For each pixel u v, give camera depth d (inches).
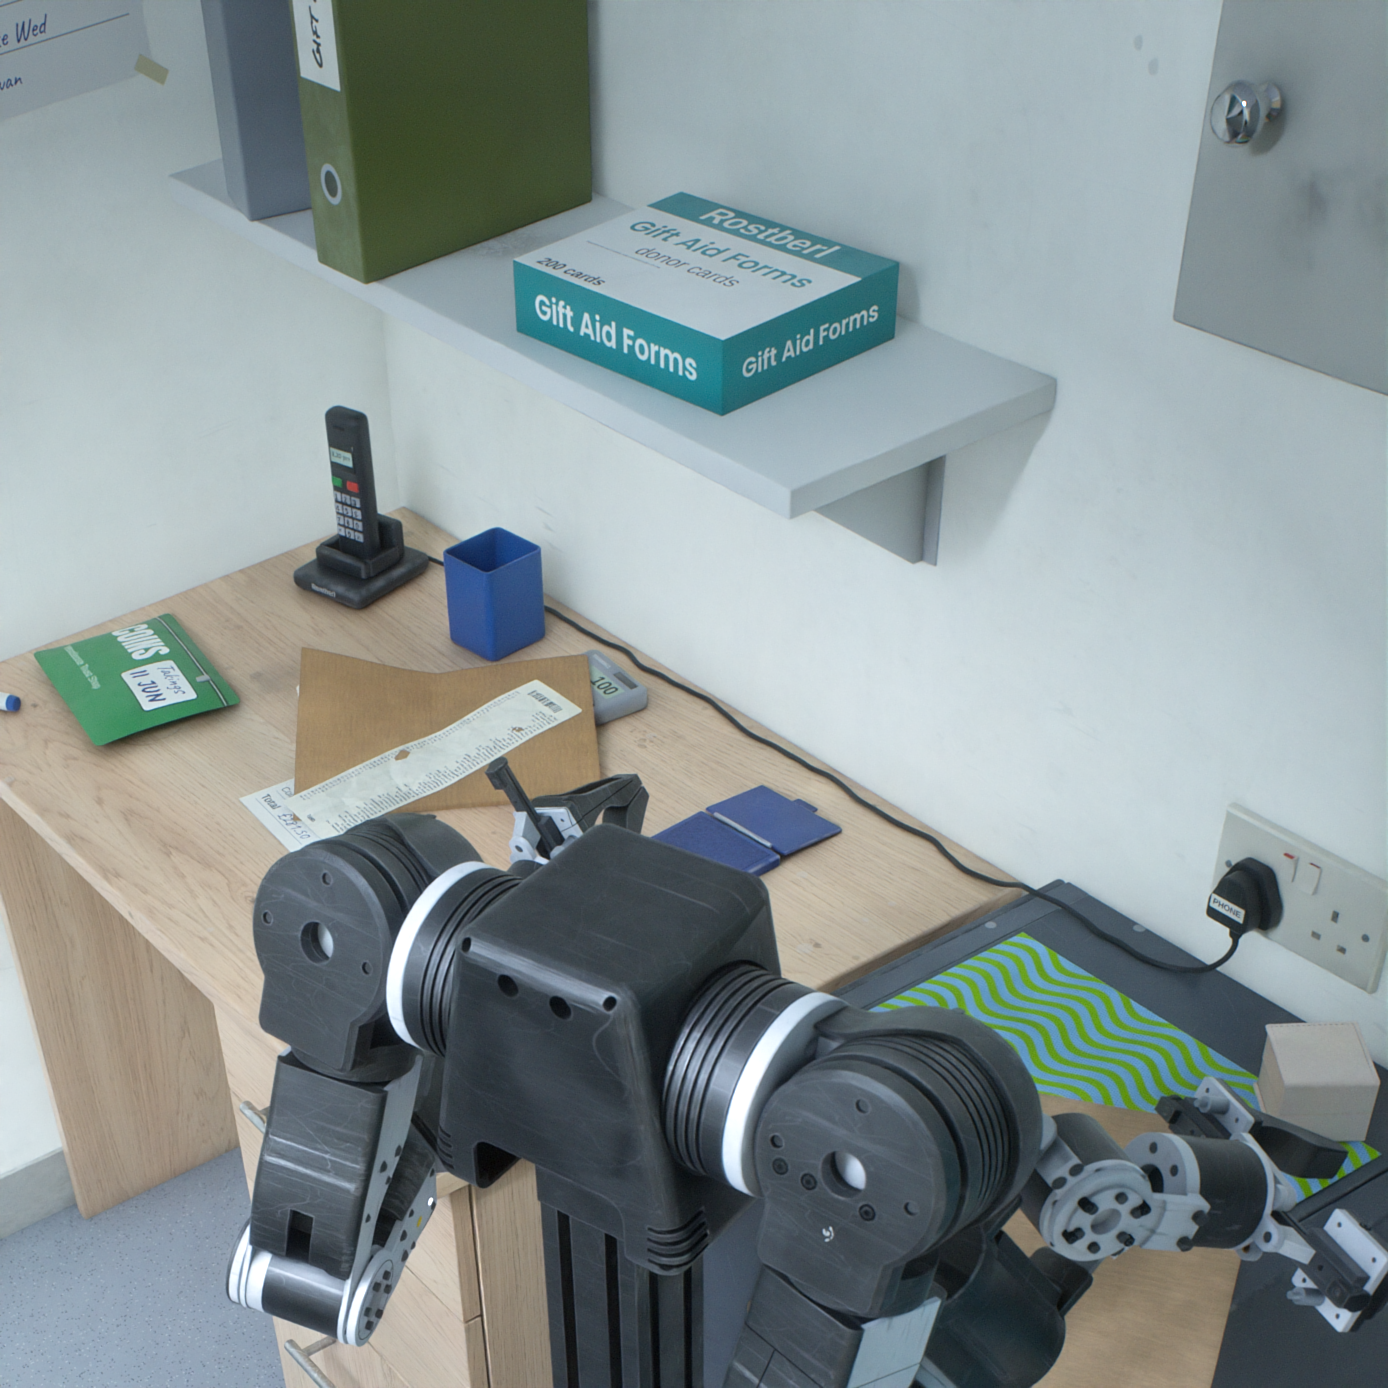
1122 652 66.26
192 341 89.46
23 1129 107.14
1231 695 63.50
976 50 61.42
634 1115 40.68
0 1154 107.24
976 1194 38.60
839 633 76.91
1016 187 62.22
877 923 73.35
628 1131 41.00
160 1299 105.69
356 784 81.94
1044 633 68.62
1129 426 62.43
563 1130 42.26
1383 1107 63.00
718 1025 40.07
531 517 90.26
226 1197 110.39
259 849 80.15
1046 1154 43.54
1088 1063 65.48
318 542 96.59
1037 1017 67.19
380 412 95.83
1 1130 106.46
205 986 75.36
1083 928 70.13
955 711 73.61
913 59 63.40
